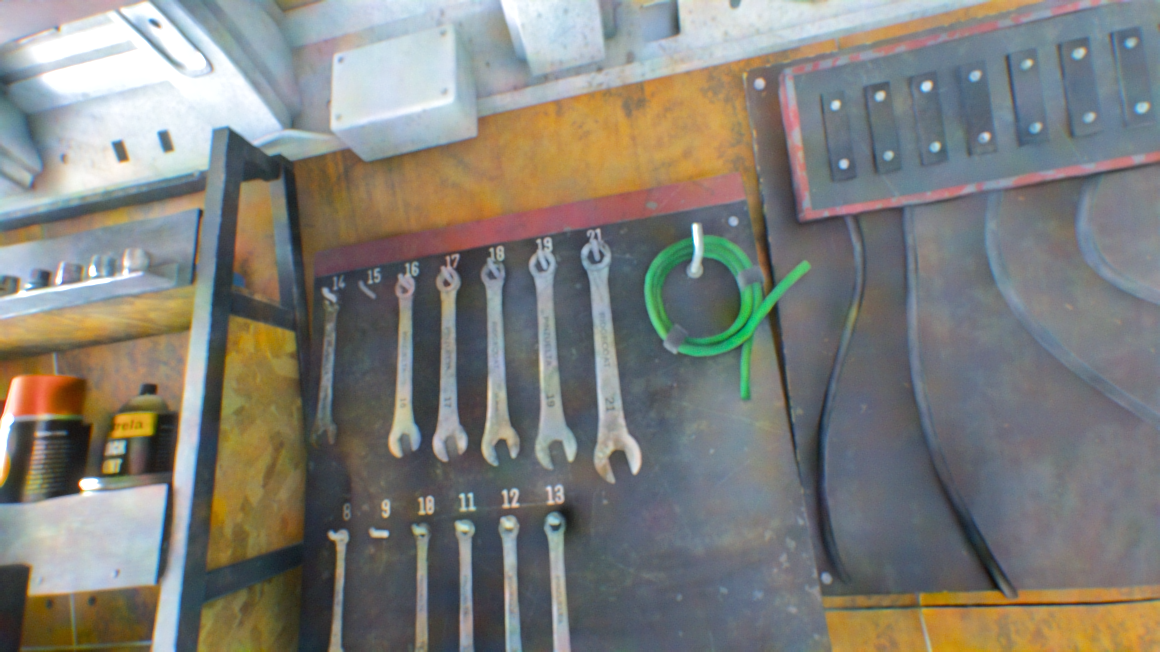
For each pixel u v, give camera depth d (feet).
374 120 1.803
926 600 1.708
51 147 2.325
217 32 1.785
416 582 1.676
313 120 2.138
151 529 1.457
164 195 2.189
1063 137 1.521
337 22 2.007
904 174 1.591
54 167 2.348
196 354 1.583
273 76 1.983
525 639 1.570
